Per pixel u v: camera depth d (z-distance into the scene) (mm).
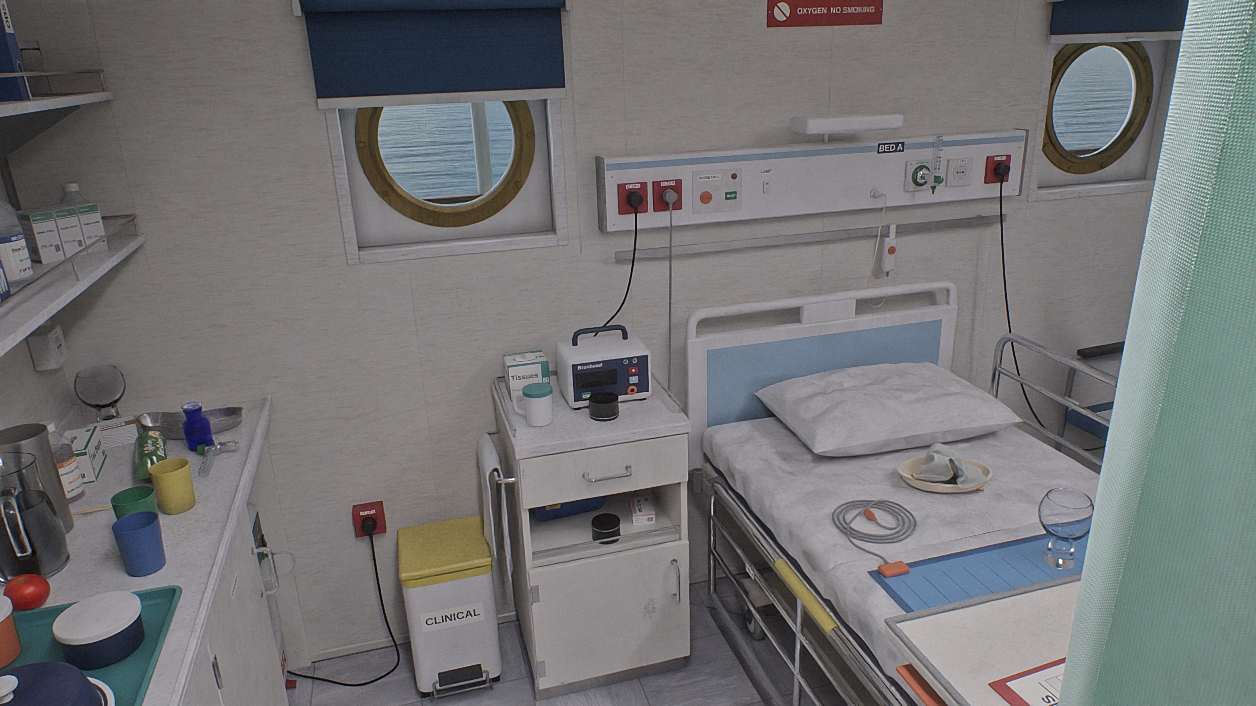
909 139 2493
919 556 1822
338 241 2182
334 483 2386
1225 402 291
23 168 1935
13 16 1840
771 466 2236
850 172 2471
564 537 2283
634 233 2404
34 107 1481
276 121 2052
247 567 1761
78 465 1807
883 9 2404
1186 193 270
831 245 2599
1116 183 2894
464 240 2335
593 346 2242
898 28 2436
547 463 2056
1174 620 322
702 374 2491
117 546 1584
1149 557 329
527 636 2361
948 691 1064
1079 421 2918
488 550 2298
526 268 2347
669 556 2248
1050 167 2840
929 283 2627
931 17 2454
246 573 1745
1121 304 3010
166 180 2025
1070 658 353
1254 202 274
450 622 2290
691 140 2365
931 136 2524
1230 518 294
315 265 2184
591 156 2299
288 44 2008
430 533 2387
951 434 2261
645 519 2327
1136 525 333
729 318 2578
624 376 2210
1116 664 352
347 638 2552
